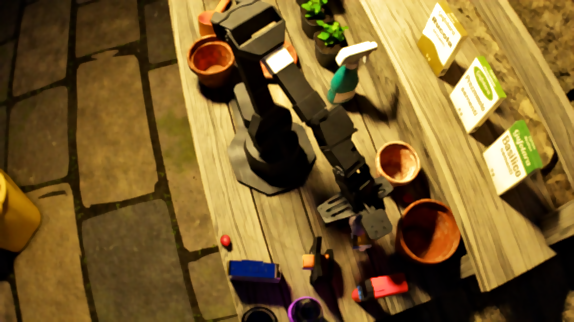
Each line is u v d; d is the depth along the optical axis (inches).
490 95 22.60
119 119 78.40
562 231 21.54
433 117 26.21
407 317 58.64
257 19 27.03
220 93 44.21
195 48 42.31
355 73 40.65
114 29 87.65
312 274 34.93
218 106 43.54
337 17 50.18
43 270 64.19
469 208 23.81
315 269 33.03
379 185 33.32
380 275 37.70
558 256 25.45
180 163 75.83
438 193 39.23
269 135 36.48
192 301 65.80
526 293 29.87
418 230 39.60
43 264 64.66
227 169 40.75
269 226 38.80
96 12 89.59
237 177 40.10
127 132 77.41
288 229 38.84
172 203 72.59
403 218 35.03
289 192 40.36
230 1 49.90
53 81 80.73
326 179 41.25
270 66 27.32
